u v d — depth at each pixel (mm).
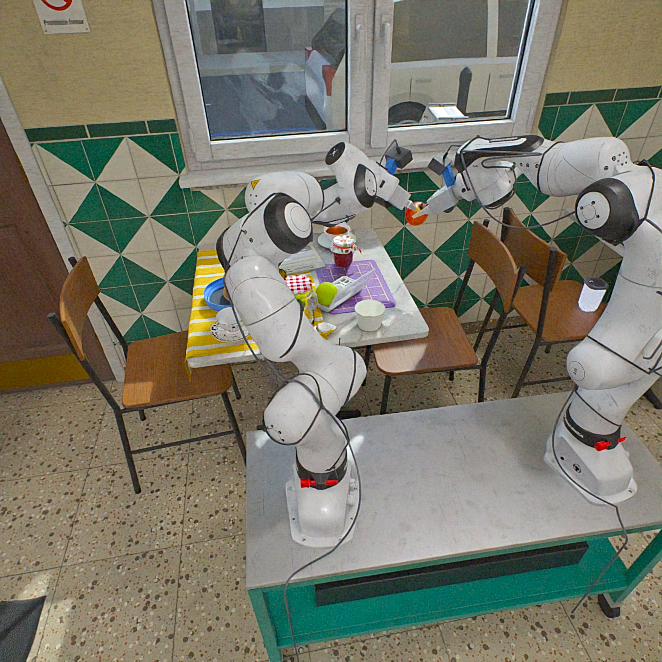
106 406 2138
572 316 1859
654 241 820
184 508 1726
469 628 1395
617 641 1360
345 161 1152
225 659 1346
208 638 1389
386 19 1530
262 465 1186
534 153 989
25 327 2005
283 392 863
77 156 1619
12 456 1928
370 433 1260
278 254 861
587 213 854
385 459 1193
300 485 993
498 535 1029
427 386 2194
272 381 2242
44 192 1660
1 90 1451
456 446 1220
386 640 1375
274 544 1024
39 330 2026
